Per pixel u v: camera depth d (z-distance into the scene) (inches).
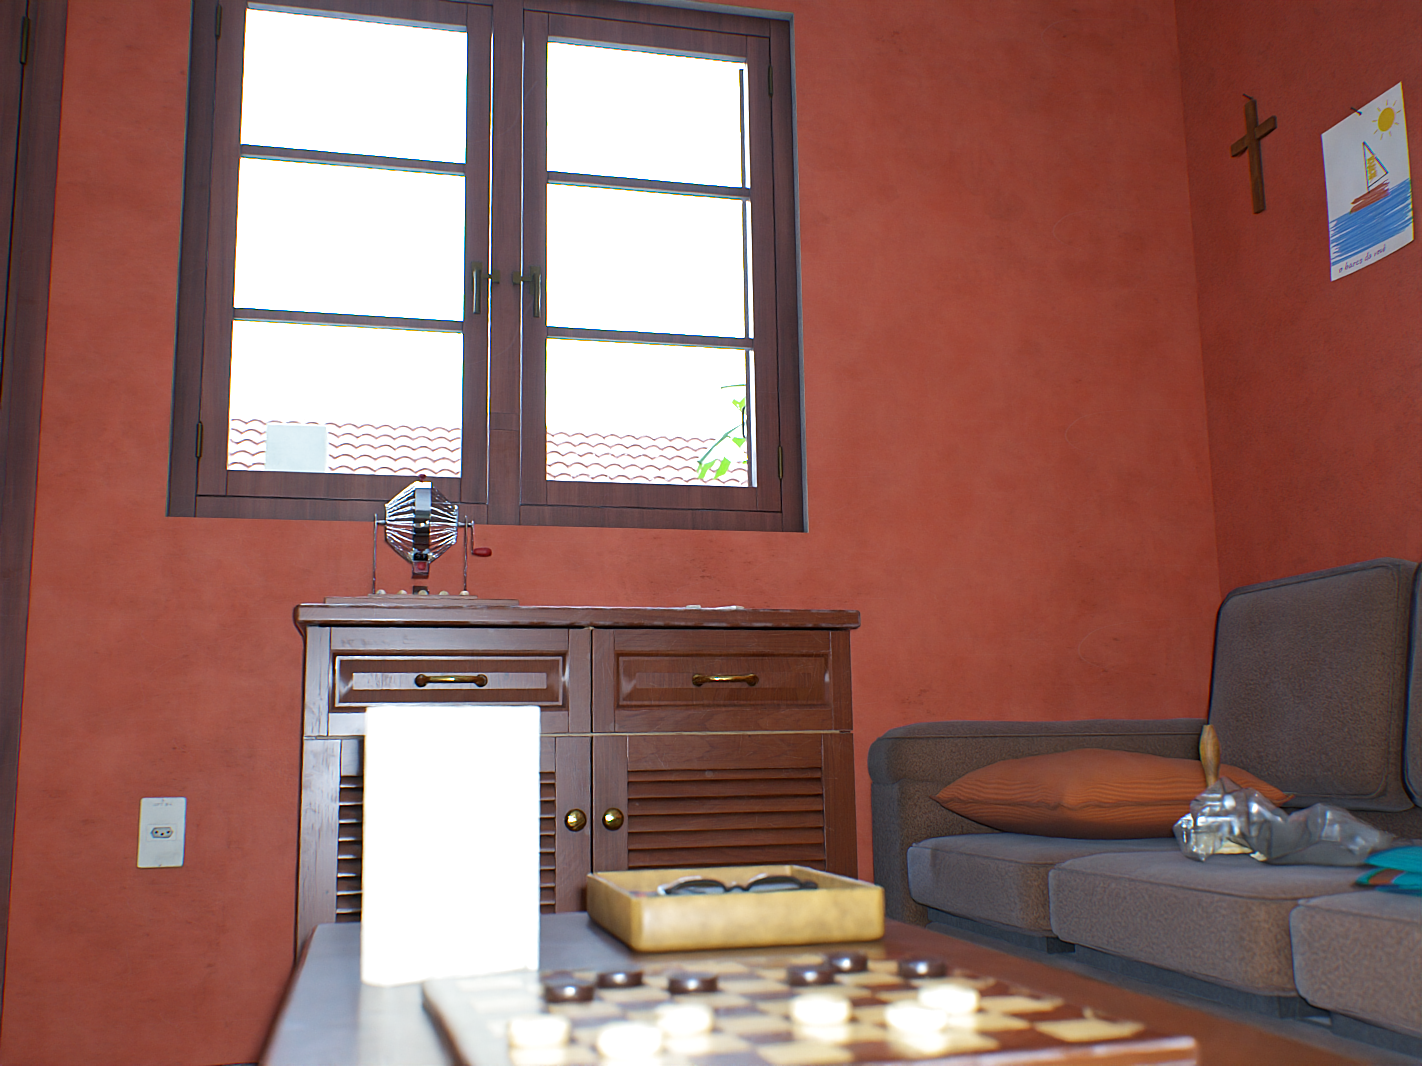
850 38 113.43
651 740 83.68
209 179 99.94
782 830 85.20
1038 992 28.90
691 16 111.55
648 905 39.20
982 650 107.38
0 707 89.42
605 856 81.87
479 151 105.28
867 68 113.36
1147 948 61.72
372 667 80.54
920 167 113.05
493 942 35.93
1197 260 117.62
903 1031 25.00
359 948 40.98
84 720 90.95
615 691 83.68
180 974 89.86
